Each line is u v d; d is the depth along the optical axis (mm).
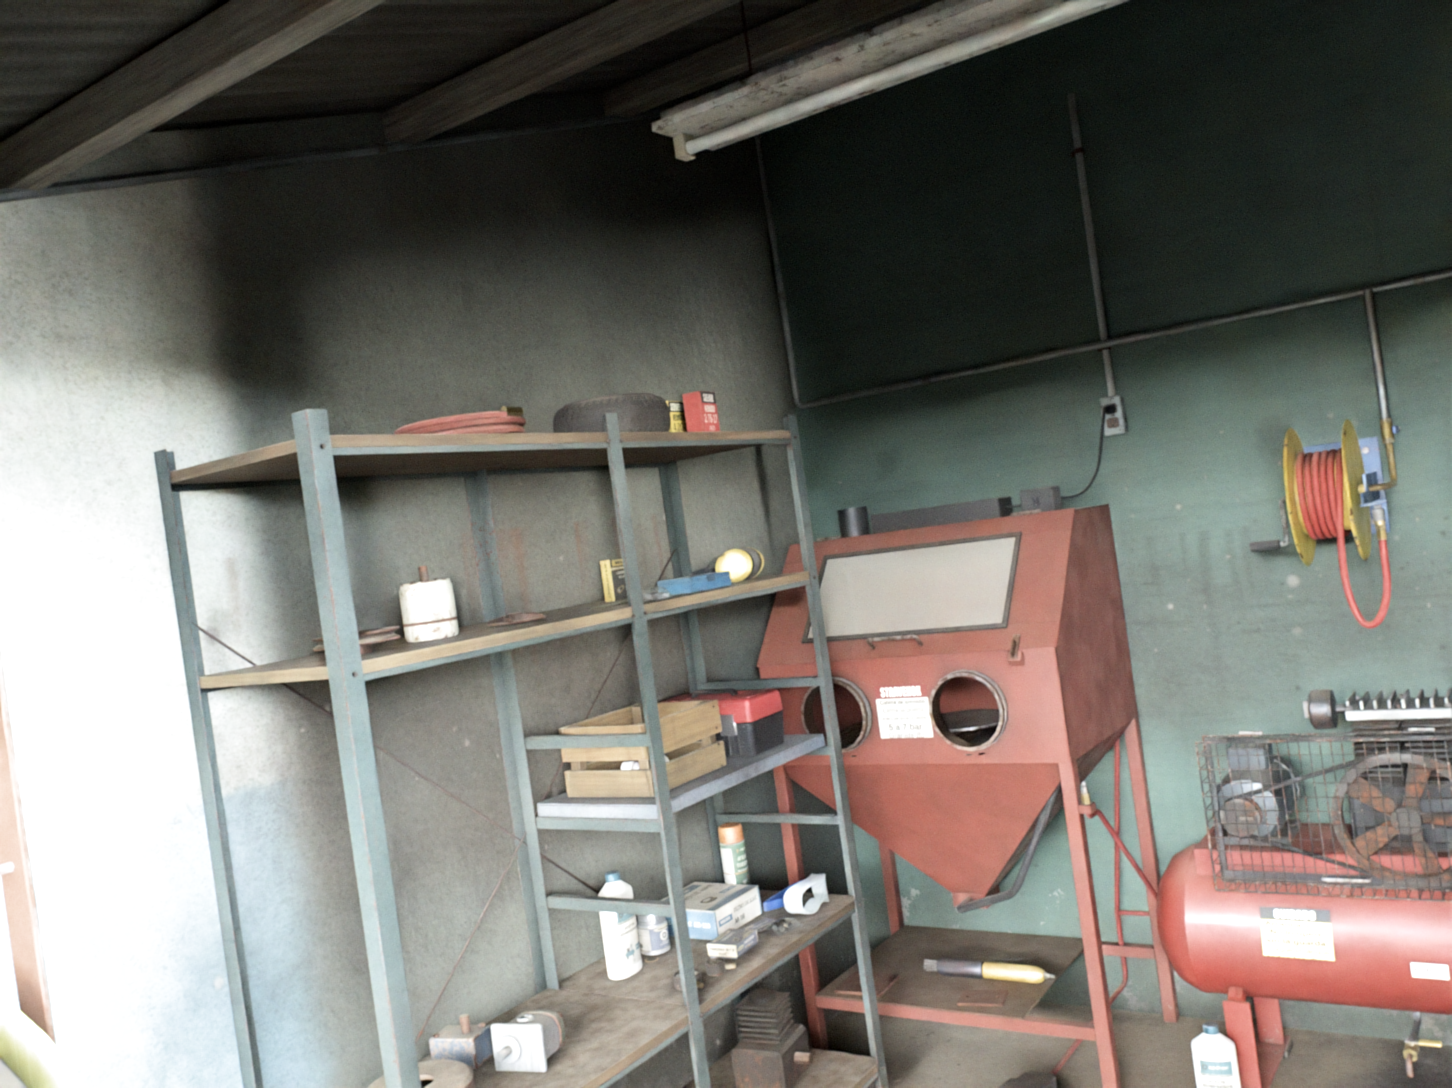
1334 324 3082
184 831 2107
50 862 1920
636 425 2681
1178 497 3329
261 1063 2177
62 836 1939
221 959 2137
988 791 3128
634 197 3387
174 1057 2048
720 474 3583
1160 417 3338
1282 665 3216
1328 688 3158
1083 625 3130
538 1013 2391
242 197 2345
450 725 2626
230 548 2241
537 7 2205
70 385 2031
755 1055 3003
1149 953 3433
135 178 2124
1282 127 3111
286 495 2352
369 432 2534
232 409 2276
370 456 2133
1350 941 2730
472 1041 2361
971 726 3345
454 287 2781
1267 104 3126
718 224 3726
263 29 1563
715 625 3477
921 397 3729
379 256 2609
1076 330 3447
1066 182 3429
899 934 3813
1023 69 3471
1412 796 2662
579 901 2689
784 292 3923
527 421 2931
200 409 2222
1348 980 2749
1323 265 3085
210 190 2290
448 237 2783
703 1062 2512
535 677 2856
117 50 1699
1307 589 3167
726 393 3658
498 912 2679
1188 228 3258
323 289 2479
